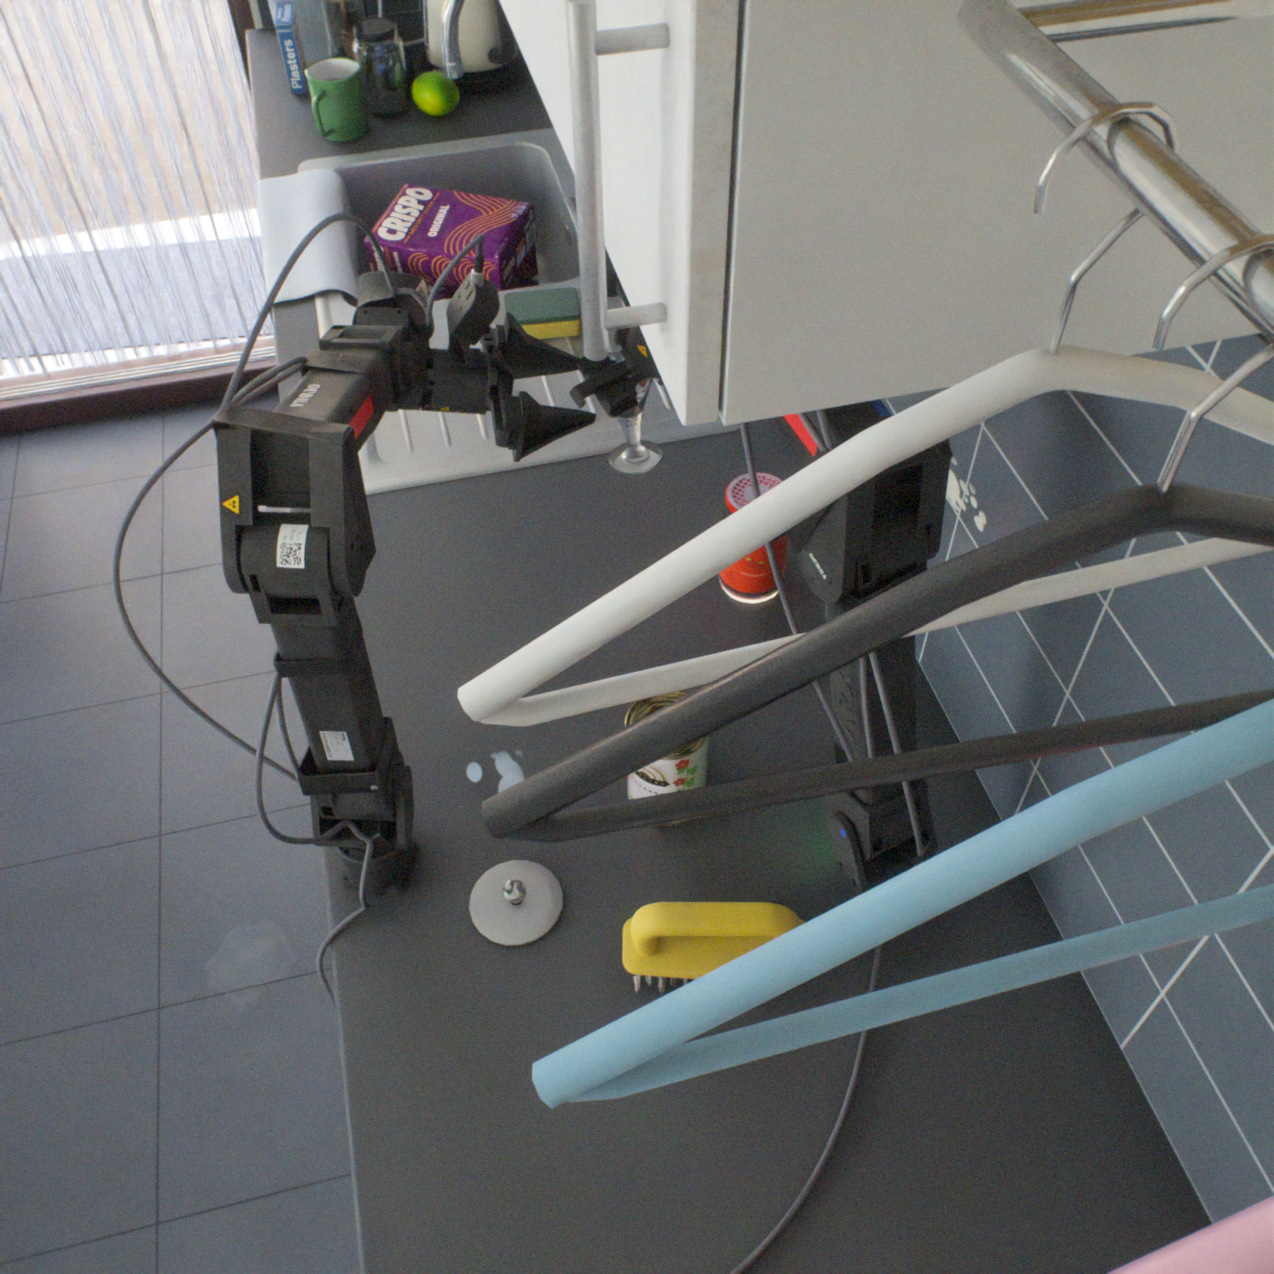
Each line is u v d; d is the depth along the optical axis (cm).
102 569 266.5
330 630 85.4
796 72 48.2
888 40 48.2
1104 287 60.8
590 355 60.2
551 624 127.9
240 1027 197.9
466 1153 92.8
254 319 325.5
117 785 229.2
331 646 86.5
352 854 103.3
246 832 222.1
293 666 87.7
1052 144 53.7
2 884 215.6
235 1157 184.5
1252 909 41.7
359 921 105.6
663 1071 38.3
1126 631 84.7
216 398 304.4
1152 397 43.7
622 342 104.0
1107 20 41.0
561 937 104.4
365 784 97.3
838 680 91.2
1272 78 54.0
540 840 44.2
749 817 112.1
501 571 133.1
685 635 126.7
